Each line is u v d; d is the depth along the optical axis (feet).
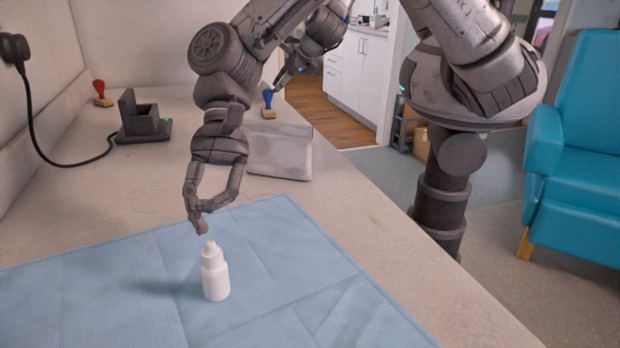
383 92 9.342
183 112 2.733
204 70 1.111
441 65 1.833
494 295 4.968
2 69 1.480
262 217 1.475
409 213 2.649
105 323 0.984
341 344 0.946
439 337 0.975
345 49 11.451
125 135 2.123
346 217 1.496
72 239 1.317
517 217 6.775
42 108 2.130
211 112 1.100
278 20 1.125
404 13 8.247
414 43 8.741
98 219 1.437
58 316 0.999
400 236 1.386
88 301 1.052
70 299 1.056
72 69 2.840
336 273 1.188
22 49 1.511
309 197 1.636
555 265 5.558
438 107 1.931
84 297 1.065
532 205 5.252
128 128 2.106
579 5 10.050
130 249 1.270
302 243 1.327
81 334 0.949
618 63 5.393
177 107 2.848
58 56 2.545
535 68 1.417
